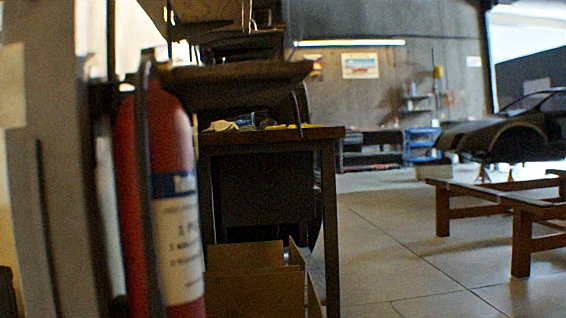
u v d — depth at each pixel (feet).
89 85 2.329
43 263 2.041
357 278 9.481
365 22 34.577
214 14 4.964
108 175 2.661
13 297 6.830
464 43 35.251
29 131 2.037
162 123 2.294
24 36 2.000
